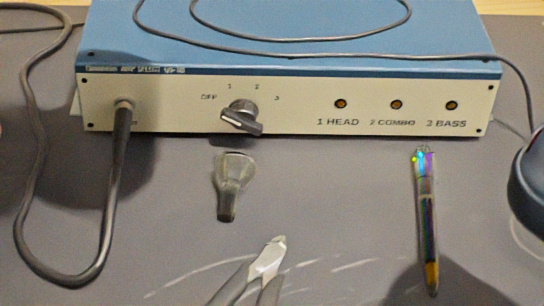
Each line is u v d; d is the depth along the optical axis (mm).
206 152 615
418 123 618
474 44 612
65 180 585
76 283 500
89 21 614
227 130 617
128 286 512
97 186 581
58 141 617
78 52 582
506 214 577
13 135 620
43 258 527
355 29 621
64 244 537
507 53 737
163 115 605
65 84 673
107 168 596
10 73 682
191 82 585
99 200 570
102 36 599
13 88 666
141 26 607
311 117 611
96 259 503
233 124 588
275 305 494
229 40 602
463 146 633
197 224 556
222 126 614
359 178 599
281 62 583
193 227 554
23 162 597
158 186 584
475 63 592
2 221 551
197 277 520
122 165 599
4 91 662
